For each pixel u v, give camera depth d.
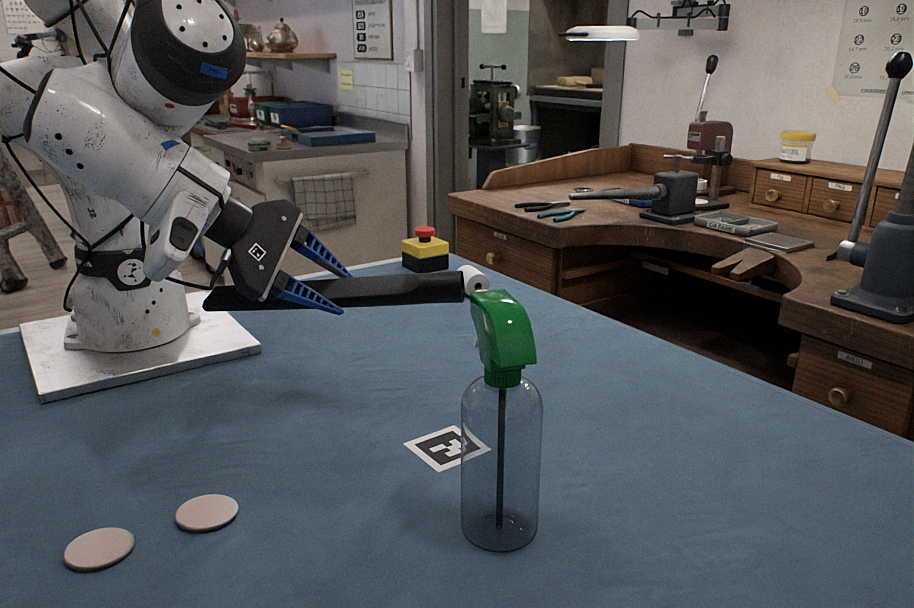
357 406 0.876
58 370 0.937
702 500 0.695
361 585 0.586
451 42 2.756
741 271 1.175
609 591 0.580
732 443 0.794
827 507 0.684
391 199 3.046
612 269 1.527
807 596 0.574
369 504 0.689
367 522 0.663
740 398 0.895
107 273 0.963
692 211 1.435
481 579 0.593
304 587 0.584
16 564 0.610
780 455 0.771
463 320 1.148
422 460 0.762
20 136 0.860
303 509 0.682
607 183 1.808
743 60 1.672
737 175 1.705
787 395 0.902
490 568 0.605
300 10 3.711
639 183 1.807
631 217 1.454
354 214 2.918
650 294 1.596
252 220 0.748
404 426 0.830
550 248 1.433
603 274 1.516
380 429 0.823
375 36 3.084
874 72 1.437
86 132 0.637
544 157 5.455
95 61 0.689
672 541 0.638
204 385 0.930
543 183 1.809
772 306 1.619
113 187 0.665
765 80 1.636
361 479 0.729
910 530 0.652
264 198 2.742
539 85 5.229
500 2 4.854
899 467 0.749
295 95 3.984
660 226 1.386
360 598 0.573
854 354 0.950
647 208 1.533
